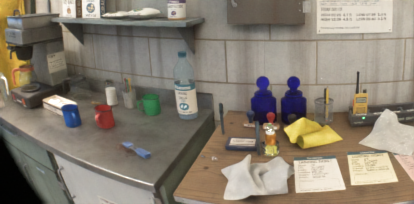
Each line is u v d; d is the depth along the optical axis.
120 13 1.136
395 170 0.735
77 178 0.701
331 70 1.257
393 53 1.242
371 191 0.645
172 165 0.773
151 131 0.971
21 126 0.684
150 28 1.287
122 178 0.633
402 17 1.236
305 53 1.259
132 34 1.293
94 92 1.288
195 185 0.667
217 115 1.287
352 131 1.046
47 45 1.055
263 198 0.636
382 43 1.243
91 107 1.084
